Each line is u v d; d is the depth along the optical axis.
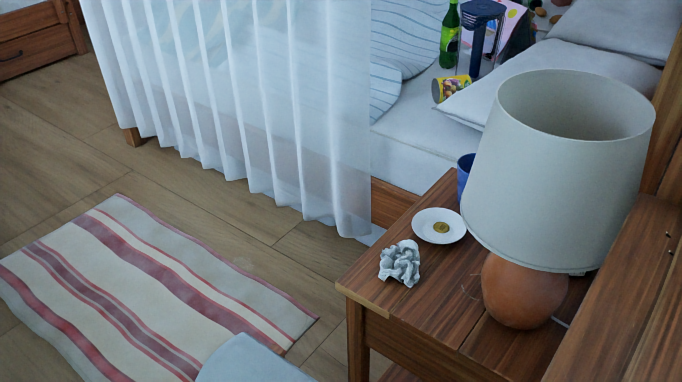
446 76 1.755
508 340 0.877
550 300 0.829
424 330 0.897
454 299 0.947
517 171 0.671
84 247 1.910
